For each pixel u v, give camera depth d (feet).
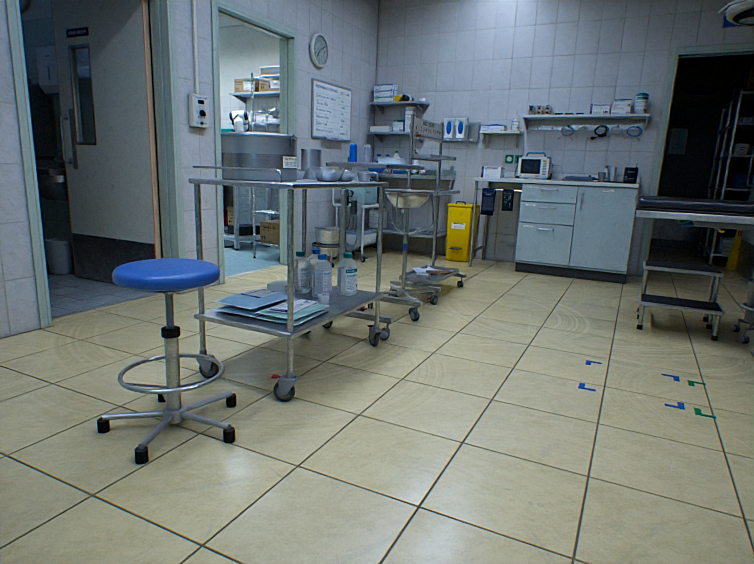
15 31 8.590
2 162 8.711
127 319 10.408
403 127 19.331
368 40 19.028
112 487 5.060
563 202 15.914
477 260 19.002
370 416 6.708
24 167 8.994
